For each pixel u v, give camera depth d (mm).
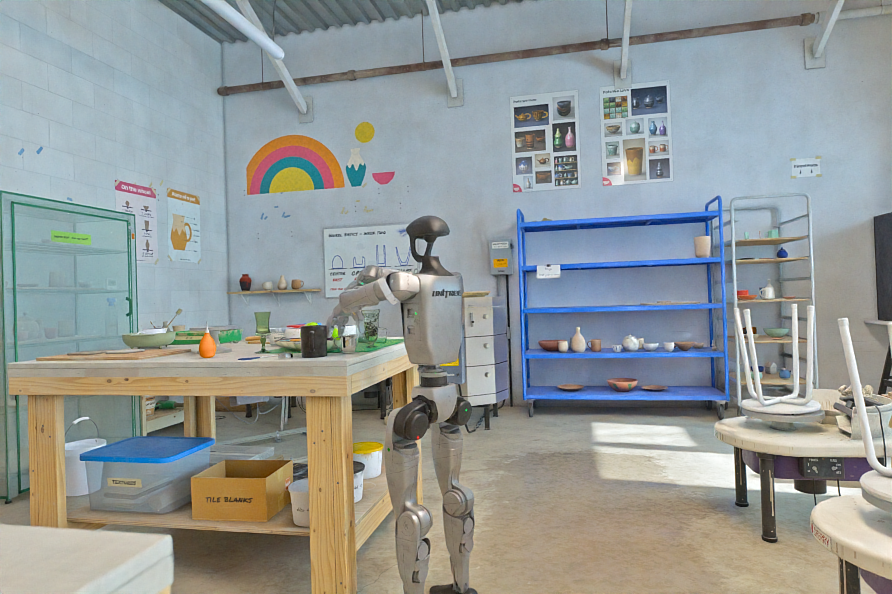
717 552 2279
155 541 613
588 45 5116
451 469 1954
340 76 5625
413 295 1793
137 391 2014
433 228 1823
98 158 4453
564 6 5336
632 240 5195
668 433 4197
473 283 5507
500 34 5464
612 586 2043
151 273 4970
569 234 5316
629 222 5108
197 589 2121
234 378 1932
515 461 3618
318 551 1906
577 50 5156
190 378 1969
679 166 5112
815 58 4869
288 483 2302
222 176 6038
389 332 5687
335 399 1895
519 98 5416
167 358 2115
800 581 2034
